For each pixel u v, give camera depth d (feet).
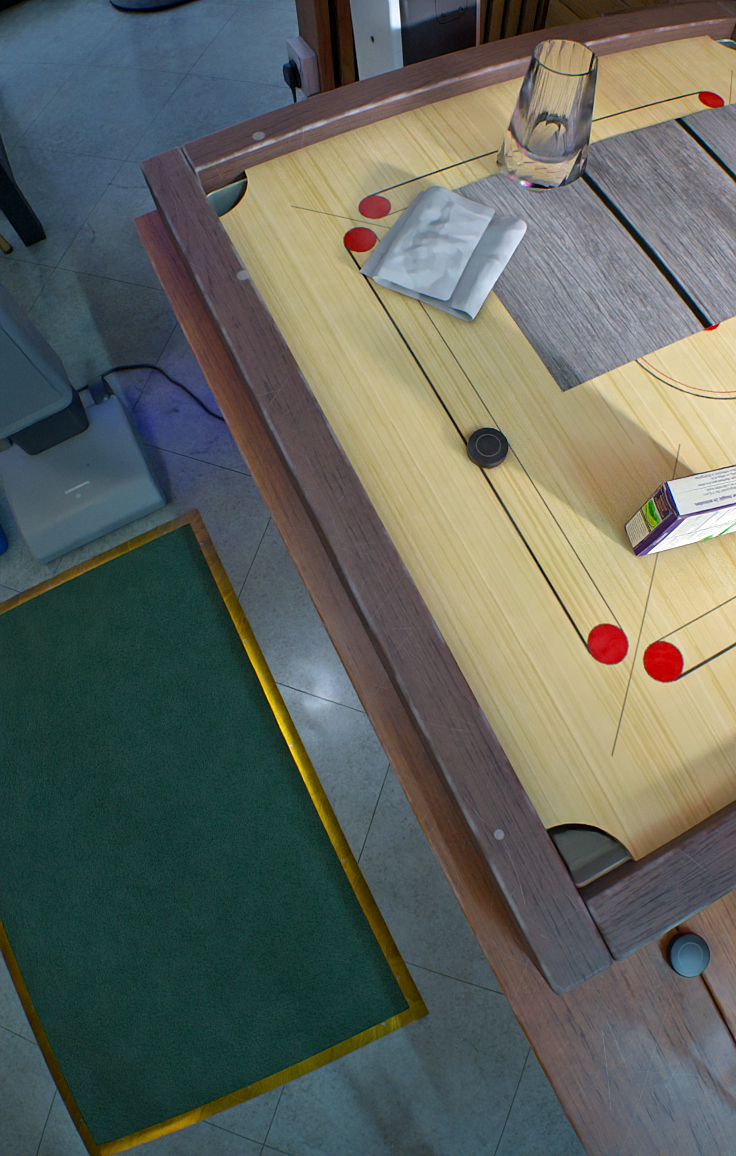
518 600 1.439
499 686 1.388
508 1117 3.317
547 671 1.395
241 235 1.738
